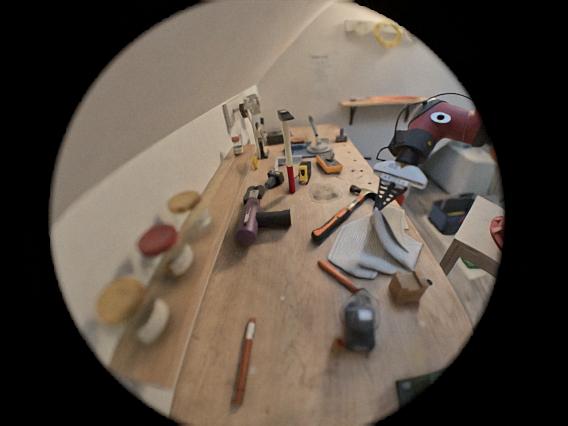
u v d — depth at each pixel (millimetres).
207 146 591
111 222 257
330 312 426
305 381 329
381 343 358
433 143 441
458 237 507
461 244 498
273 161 1125
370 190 725
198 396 322
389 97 1424
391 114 1571
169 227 291
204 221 372
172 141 414
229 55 362
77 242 203
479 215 557
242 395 313
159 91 224
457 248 518
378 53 1299
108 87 131
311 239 607
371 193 712
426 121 438
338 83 1460
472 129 374
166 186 389
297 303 453
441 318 369
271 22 417
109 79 124
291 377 337
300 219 689
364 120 1622
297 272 520
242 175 592
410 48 1236
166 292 295
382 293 440
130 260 285
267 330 413
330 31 1239
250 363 364
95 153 183
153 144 349
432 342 337
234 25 260
